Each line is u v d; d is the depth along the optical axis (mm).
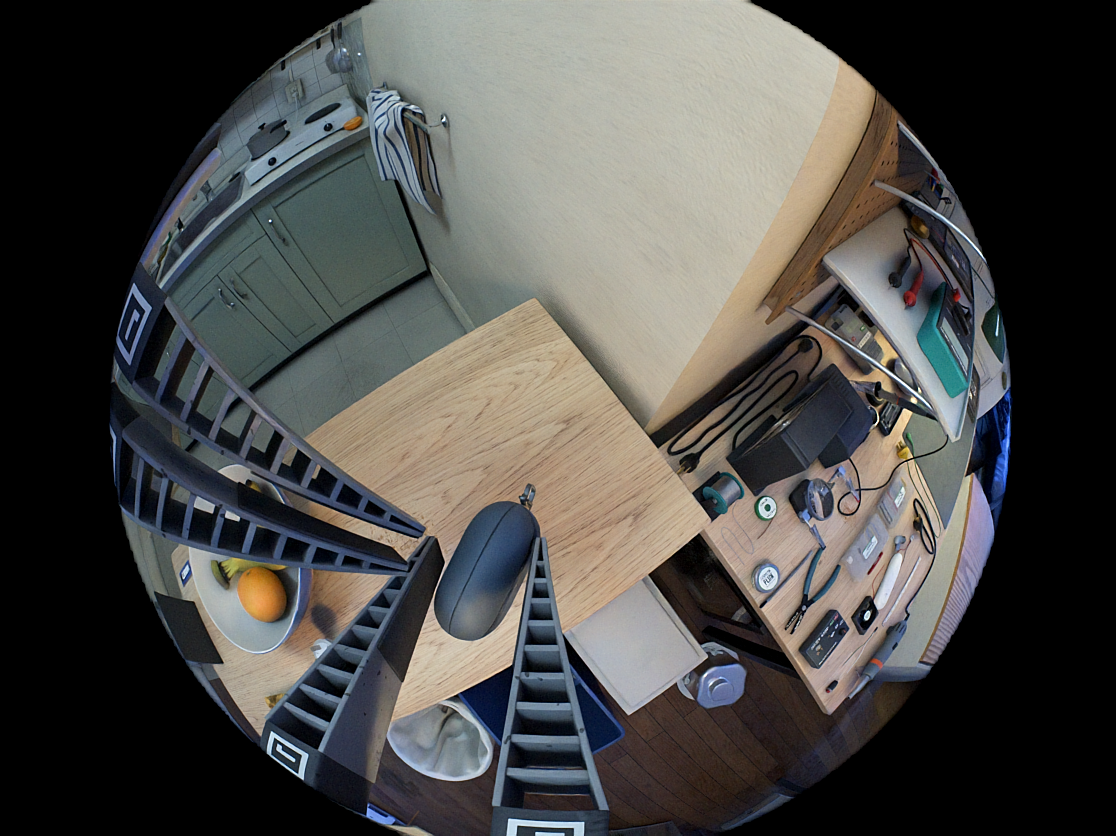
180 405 61
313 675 71
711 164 190
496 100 334
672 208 246
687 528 435
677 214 246
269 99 716
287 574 387
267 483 378
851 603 493
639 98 194
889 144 114
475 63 305
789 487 583
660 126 200
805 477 589
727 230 215
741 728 976
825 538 545
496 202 525
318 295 1321
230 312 1039
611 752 969
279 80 647
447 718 920
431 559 134
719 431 621
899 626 420
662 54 149
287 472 85
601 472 462
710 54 125
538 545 136
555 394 500
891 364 693
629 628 794
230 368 1228
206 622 334
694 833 634
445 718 912
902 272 229
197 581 287
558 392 501
